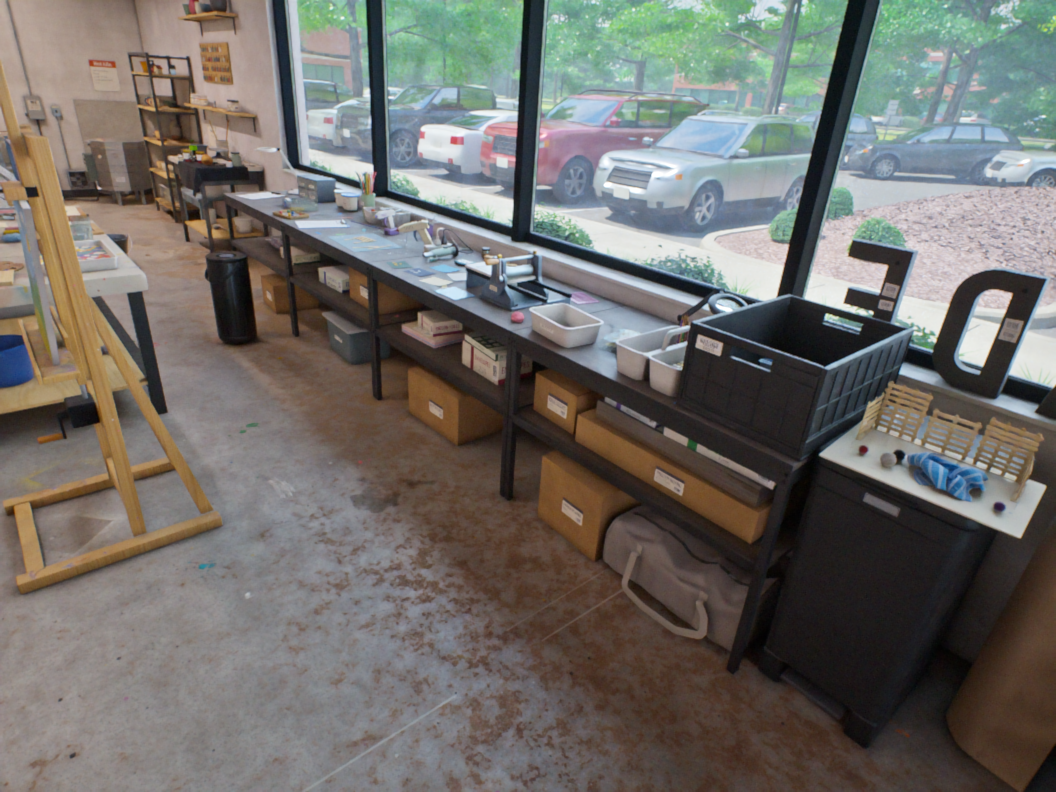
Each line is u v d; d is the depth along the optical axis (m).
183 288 5.279
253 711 1.814
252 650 2.006
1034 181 15.741
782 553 1.918
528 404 2.729
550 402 2.580
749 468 1.798
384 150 4.519
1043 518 1.880
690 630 2.129
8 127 1.888
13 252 3.201
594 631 2.166
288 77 5.430
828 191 2.257
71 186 8.367
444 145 13.105
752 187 10.229
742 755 1.785
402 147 14.847
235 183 5.966
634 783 1.692
